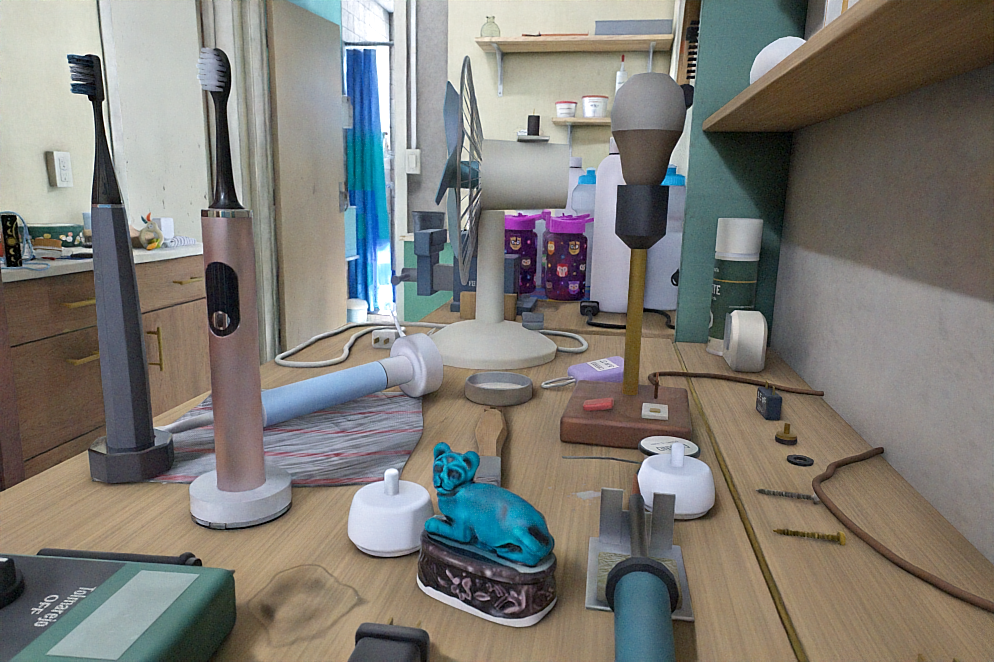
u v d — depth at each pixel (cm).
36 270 172.5
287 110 390.2
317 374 74.8
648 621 28.2
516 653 30.6
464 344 80.1
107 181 44.3
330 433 56.9
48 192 242.7
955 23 32.5
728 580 36.8
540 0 334.4
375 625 28.7
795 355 80.8
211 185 380.2
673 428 53.7
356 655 27.2
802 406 67.3
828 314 69.8
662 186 57.2
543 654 30.6
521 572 32.1
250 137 369.2
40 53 236.9
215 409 41.1
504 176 78.2
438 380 65.1
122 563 31.4
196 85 353.9
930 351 47.8
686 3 181.6
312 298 430.6
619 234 58.8
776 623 33.2
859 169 63.6
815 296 74.4
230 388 40.5
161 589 29.5
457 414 62.6
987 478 40.2
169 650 26.4
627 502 45.6
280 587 35.1
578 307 121.5
